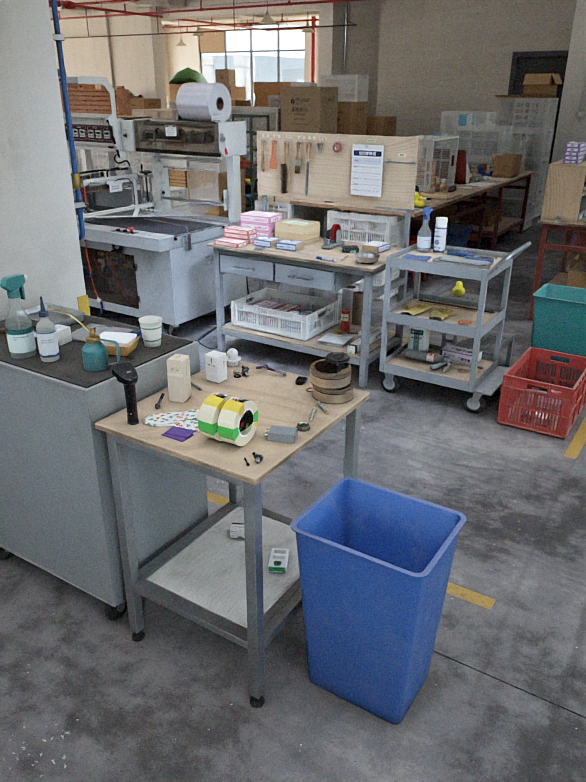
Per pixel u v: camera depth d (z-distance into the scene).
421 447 3.455
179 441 1.815
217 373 2.158
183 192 7.114
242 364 2.327
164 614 2.347
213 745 1.882
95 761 1.836
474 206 7.263
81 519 2.126
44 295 2.676
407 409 3.866
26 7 2.348
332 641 1.941
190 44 20.713
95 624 2.302
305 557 1.858
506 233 8.656
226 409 1.744
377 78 12.968
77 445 1.998
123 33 14.946
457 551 2.677
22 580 2.506
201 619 1.997
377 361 4.549
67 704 2.005
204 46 20.531
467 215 8.115
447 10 11.439
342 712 1.983
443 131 8.866
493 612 2.366
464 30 11.403
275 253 4.135
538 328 4.000
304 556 1.858
